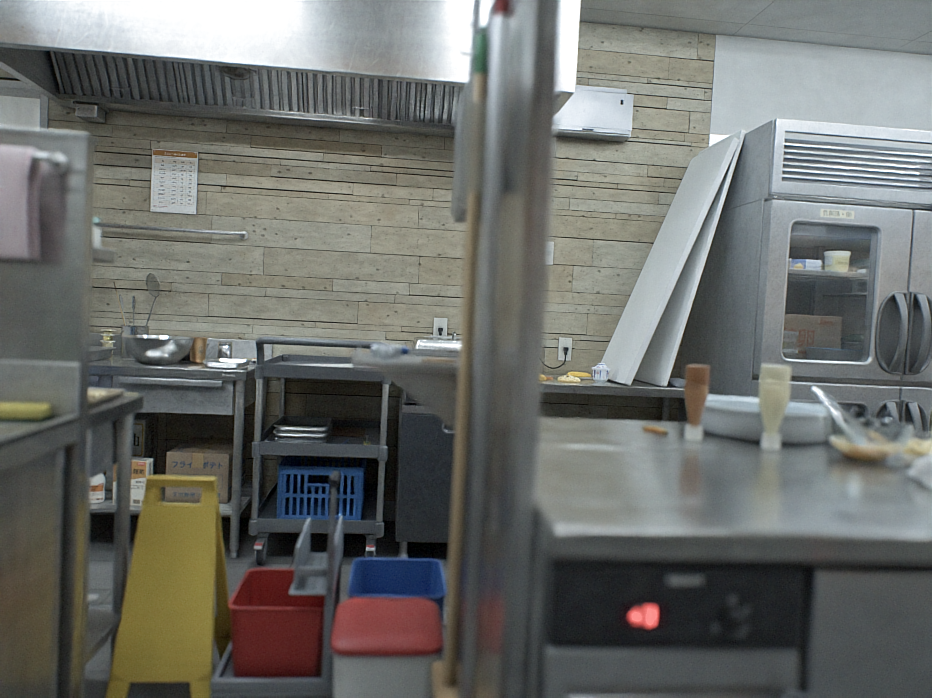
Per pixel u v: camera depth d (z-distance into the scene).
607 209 3.708
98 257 1.685
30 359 1.580
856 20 3.475
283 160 3.526
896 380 3.006
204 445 3.255
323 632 1.869
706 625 0.960
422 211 3.609
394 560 2.150
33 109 5.368
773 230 2.917
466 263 1.318
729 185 3.282
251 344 3.530
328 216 3.560
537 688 0.994
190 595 1.885
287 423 3.223
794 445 1.705
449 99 3.437
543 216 0.998
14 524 1.364
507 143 1.184
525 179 1.001
